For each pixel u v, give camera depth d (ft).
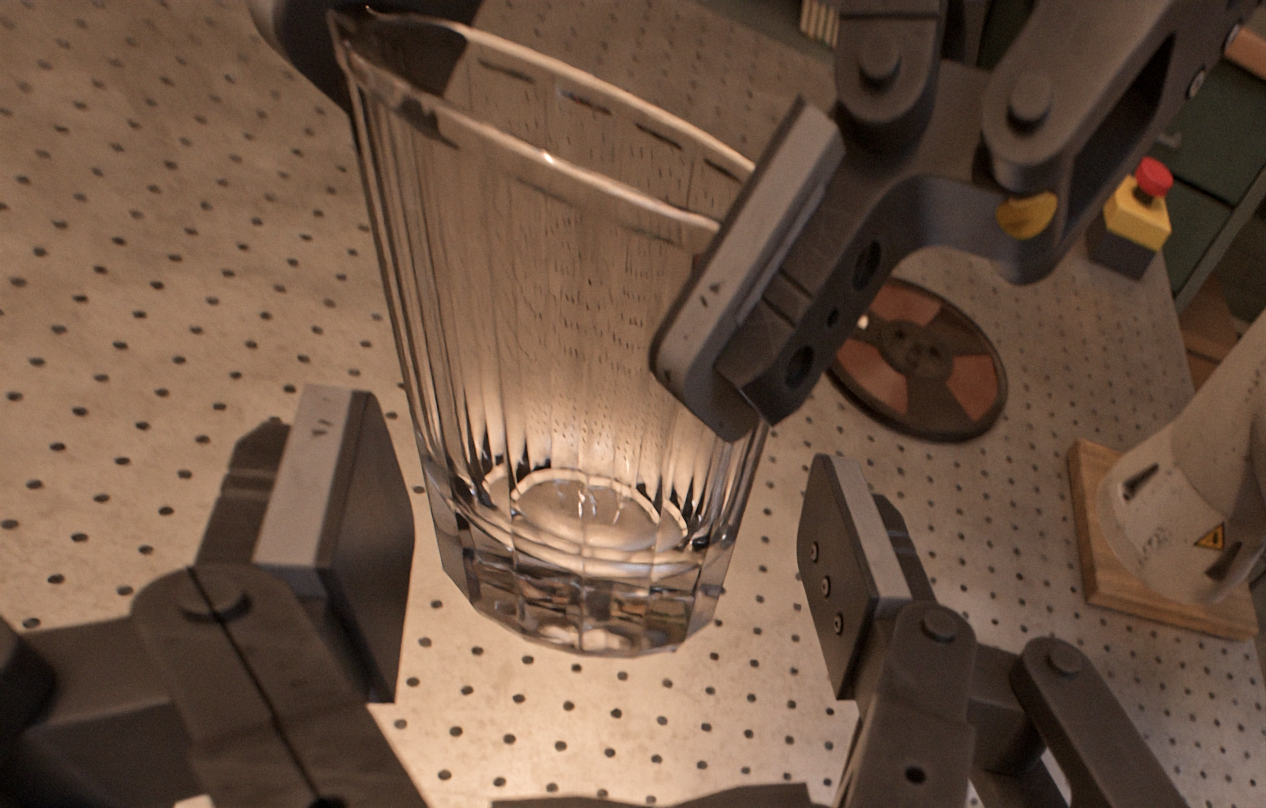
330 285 1.374
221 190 1.367
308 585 0.235
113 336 1.194
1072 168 0.283
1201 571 1.748
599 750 1.225
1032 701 0.309
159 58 1.427
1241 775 1.766
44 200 1.238
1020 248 0.308
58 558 1.048
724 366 0.309
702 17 2.160
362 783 0.175
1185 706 1.787
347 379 1.314
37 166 1.256
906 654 0.289
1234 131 3.920
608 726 1.246
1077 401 2.111
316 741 0.178
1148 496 1.710
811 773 1.351
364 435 0.276
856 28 0.264
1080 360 2.197
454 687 1.179
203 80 1.445
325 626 0.236
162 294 1.250
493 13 1.831
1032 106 0.253
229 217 1.352
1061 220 0.303
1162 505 1.691
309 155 1.468
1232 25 0.295
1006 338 2.102
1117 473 1.807
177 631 0.200
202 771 0.165
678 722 1.295
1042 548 1.817
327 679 0.206
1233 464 1.542
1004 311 2.150
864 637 0.330
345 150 1.505
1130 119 0.305
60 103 1.316
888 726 0.241
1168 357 2.391
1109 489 1.810
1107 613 1.813
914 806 0.224
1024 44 0.255
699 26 2.137
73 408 1.131
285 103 1.495
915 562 0.355
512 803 0.208
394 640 0.294
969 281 2.156
